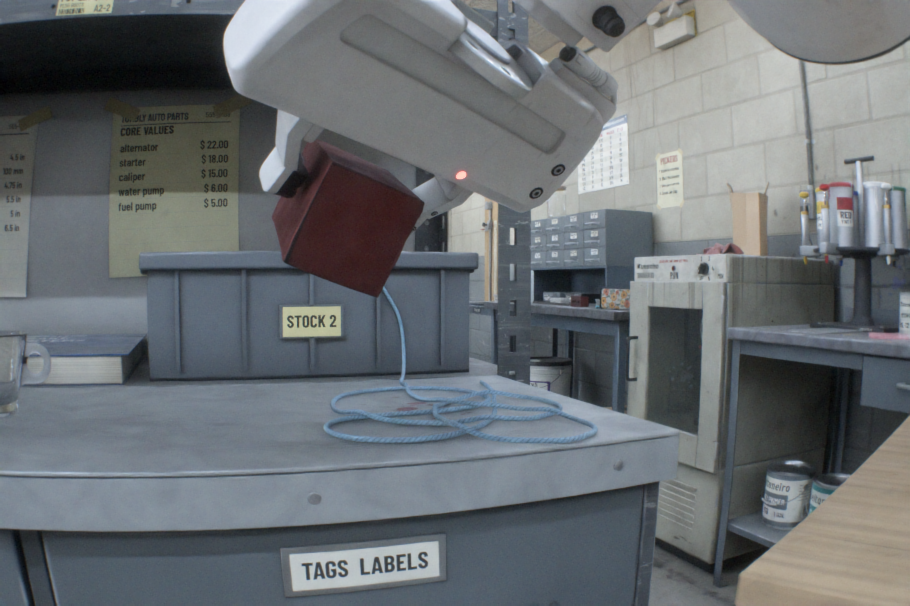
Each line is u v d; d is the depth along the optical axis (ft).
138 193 2.825
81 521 1.024
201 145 2.926
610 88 1.136
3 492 0.966
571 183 14.128
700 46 9.992
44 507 0.997
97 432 1.330
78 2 1.822
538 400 1.868
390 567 1.274
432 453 1.300
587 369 13.668
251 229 3.041
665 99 10.987
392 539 1.276
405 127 0.977
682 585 6.980
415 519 1.296
